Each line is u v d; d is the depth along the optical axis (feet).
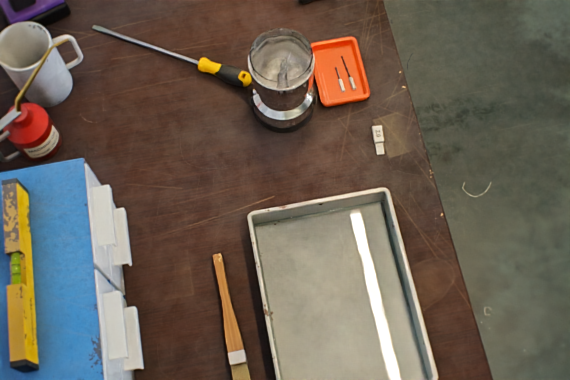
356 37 4.315
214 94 4.194
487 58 7.463
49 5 4.276
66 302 3.119
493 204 6.868
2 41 3.910
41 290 3.142
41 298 3.128
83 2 4.457
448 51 7.505
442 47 7.525
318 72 4.215
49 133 3.909
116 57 4.304
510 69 7.408
